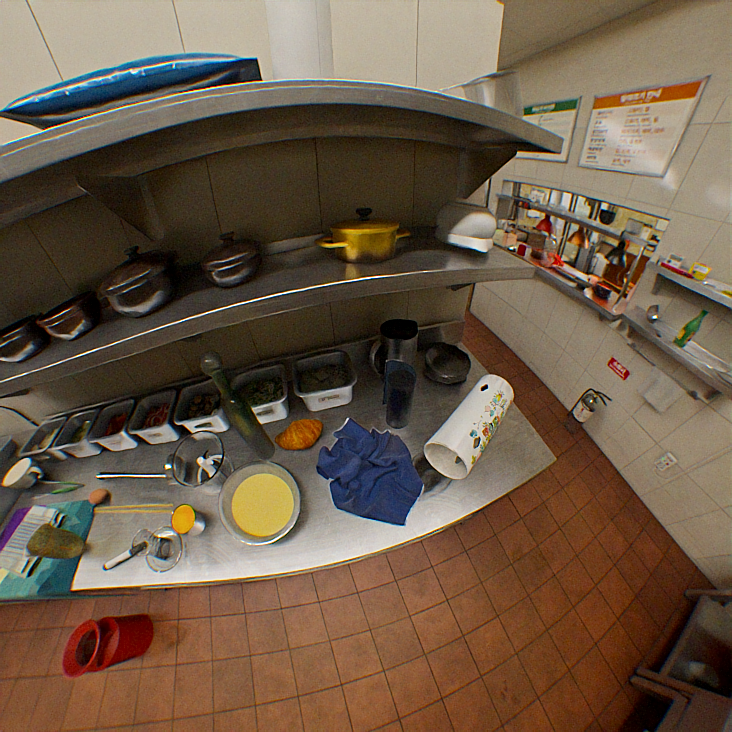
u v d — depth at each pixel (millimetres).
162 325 321
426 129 413
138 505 424
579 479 1200
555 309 1617
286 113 266
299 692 509
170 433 570
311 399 660
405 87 209
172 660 515
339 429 664
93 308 327
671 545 727
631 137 653
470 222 459
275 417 666
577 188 1078
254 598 802
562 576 794
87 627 406
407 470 551
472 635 672
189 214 412
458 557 984
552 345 1728
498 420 563
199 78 144
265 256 538
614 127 700
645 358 931
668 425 840
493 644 626
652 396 901
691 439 714
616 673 424
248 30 214
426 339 885
